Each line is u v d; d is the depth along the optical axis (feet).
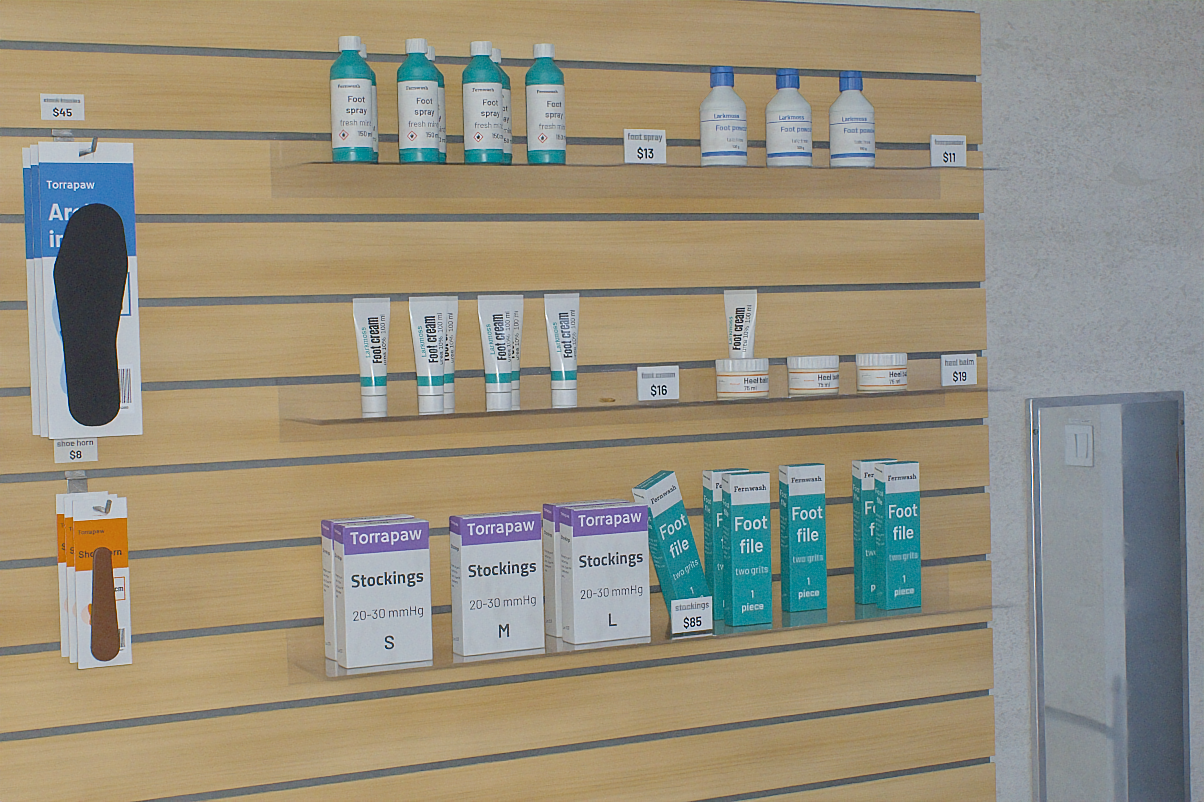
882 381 8.977
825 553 9.156
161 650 8.003
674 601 8.533
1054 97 10.001
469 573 8.146
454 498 8.547
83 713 7.871
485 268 8.586
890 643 9.560
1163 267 10.339
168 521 8.003
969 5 9.758
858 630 9.478
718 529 8.901
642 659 8.968
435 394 8.069
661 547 8.611
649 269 8.938
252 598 8.164
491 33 8.573
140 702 7.970
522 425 8.680
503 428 8.641
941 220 9.635
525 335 8.677
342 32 8.278
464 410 8.558
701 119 8.653
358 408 8.347
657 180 8.945
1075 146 10.067
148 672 7.981
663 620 9.011
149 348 7.953
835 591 9.415
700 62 9.028
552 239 8.723
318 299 8.307
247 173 8.113
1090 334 10.137
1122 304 10.225
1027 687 10.012
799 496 9.087
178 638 8.043
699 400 9.067
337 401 8.305
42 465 7.779
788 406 9.277
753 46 9.149
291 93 8.187
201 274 8.039
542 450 8.776
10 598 7.737
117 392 7.518
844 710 9.508
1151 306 10.310
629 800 8.956
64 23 7.777
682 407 9.029
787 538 9.082
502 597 8.214
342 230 8.298
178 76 7.979
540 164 8.260
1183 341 10.411
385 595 7.988
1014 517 9.952
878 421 9.500
